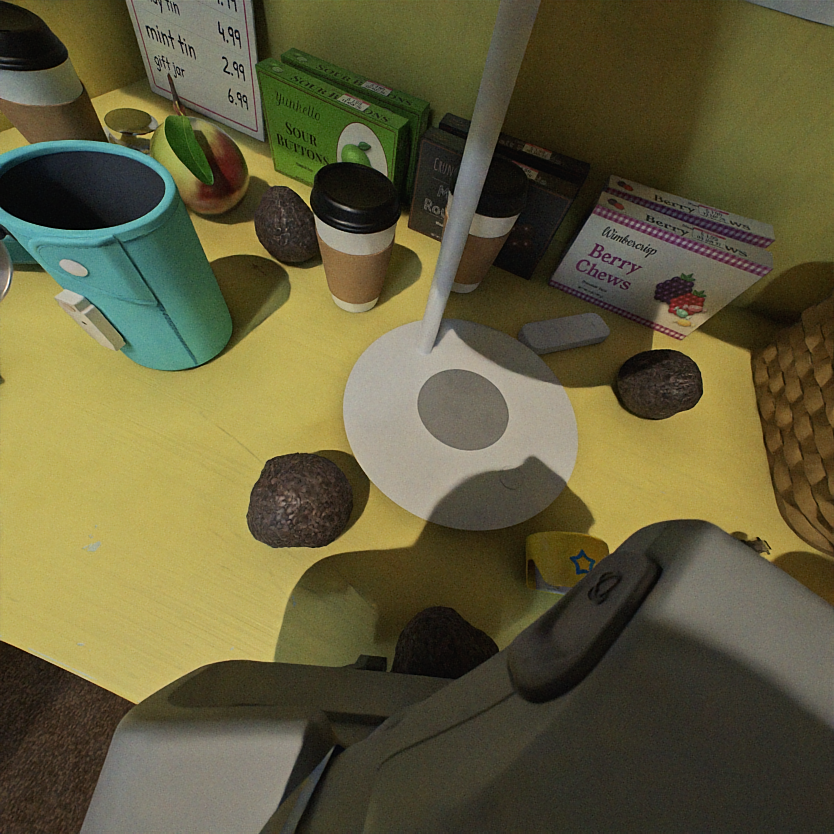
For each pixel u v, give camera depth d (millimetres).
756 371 376
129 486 242
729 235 343
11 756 805
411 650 178
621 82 328
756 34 288
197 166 318
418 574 240
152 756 94
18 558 216
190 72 435
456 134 359
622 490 294
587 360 358
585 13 308
